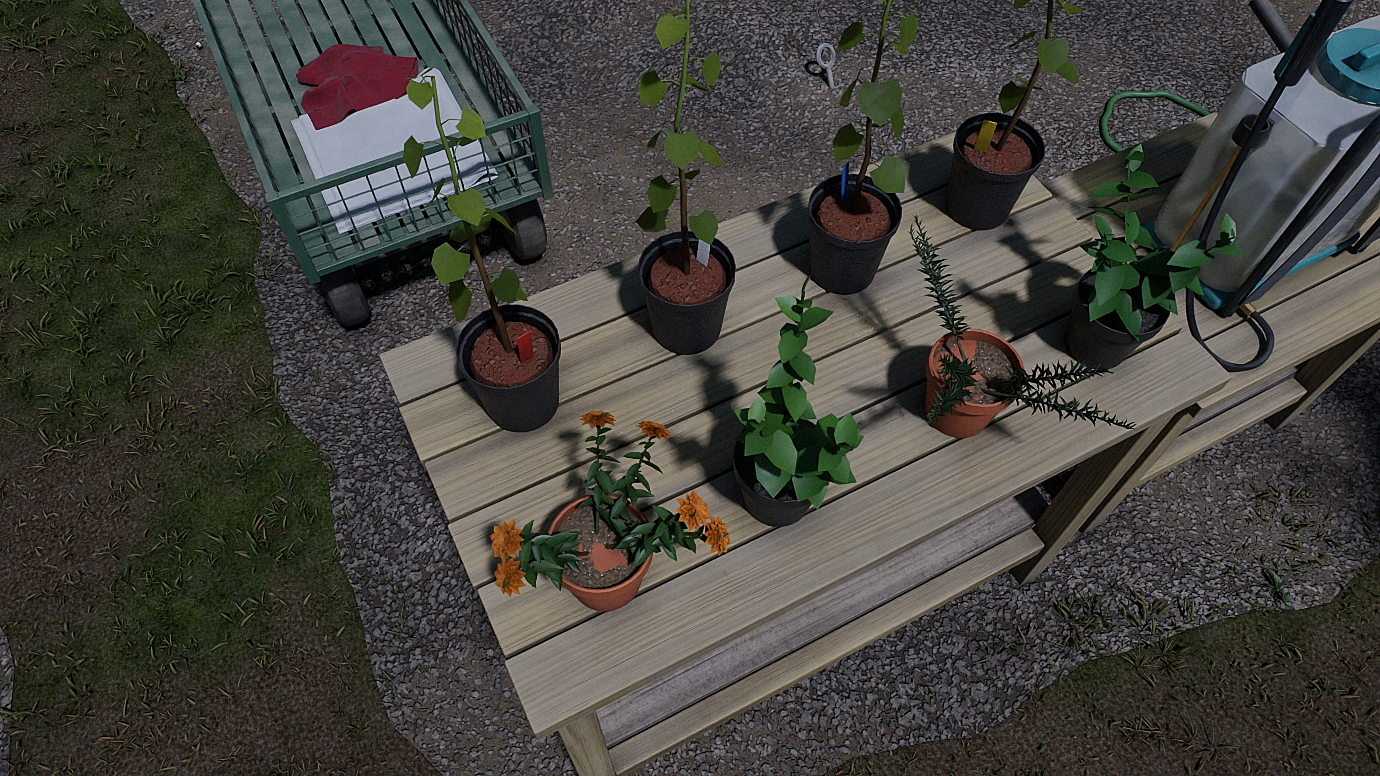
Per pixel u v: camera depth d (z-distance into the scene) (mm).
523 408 1151
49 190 2419
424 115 2085
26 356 2143
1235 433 1910
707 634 1069
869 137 1148
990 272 1354
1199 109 2577
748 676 1584
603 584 1012
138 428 2043
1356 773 1675
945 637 1800
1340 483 1980
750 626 1084
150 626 1809
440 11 2293
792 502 1049
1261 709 1734
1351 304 1566
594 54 2709
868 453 1195
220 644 1776
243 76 2160
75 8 2817
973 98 2615
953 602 1838
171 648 1786
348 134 2052
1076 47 2734
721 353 1276
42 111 2577
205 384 2105
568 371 1260
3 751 1684
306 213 1748
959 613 1826
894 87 1054
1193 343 1288
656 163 2475
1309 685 1758
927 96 2619
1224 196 1300
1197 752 1693
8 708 1724
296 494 1960
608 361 1268
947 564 1670
